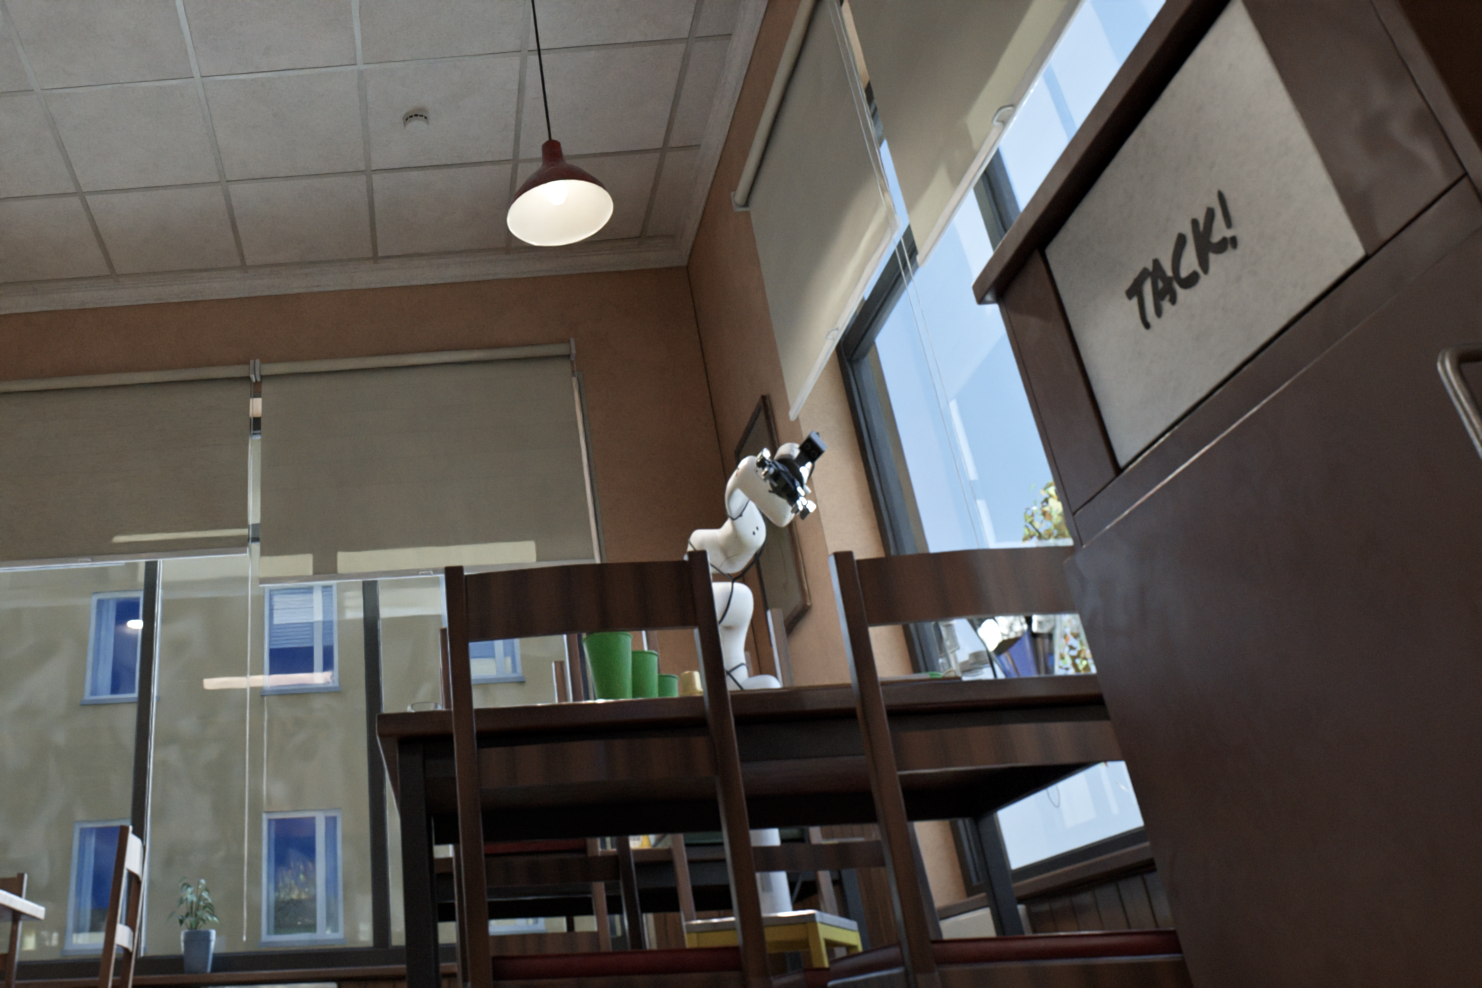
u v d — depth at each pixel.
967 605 1.613
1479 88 0.809
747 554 2.740
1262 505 0.980
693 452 4.740
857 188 3.104
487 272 5.172
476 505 4.669
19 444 4.946
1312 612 0.931
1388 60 0.858
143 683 4.641
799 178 3.552
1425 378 0.818
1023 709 1.729
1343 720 0.905
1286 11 0.953
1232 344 1.039
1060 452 1.315
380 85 4.249
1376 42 0.867
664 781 2.117
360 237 5.023
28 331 5.235
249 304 5.212
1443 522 0.809
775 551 4.033
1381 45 0.863
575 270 5.150
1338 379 0.894
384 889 4.238
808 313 3.526
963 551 1.645
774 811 2.269
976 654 1.994
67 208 4.793
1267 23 0.974
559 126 4.466
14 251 5.032
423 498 4.699
